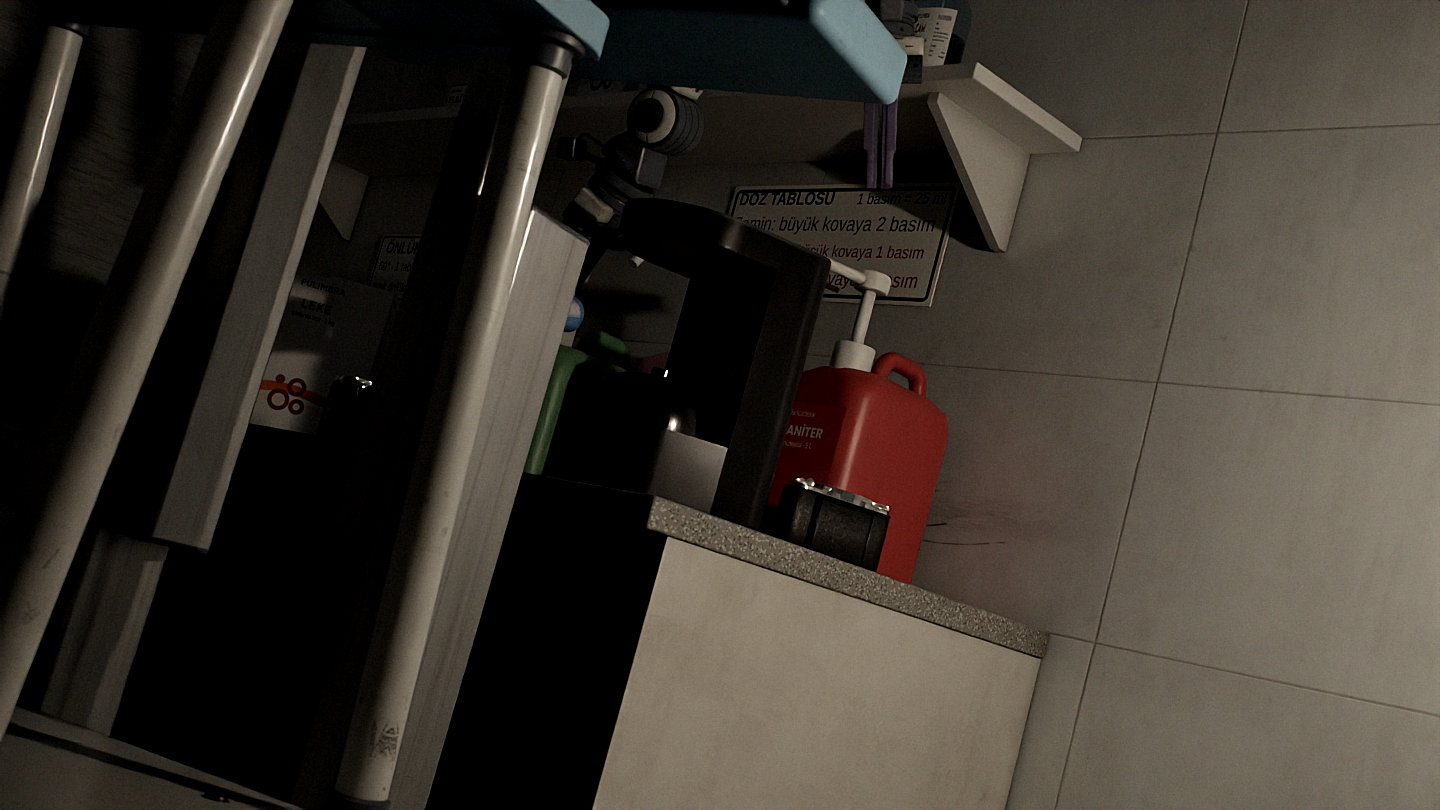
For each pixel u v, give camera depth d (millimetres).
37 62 1257
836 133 2245
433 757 1160
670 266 1797
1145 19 2064
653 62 1457
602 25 1064
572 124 2531
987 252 2131
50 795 887
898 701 1739
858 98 1409
